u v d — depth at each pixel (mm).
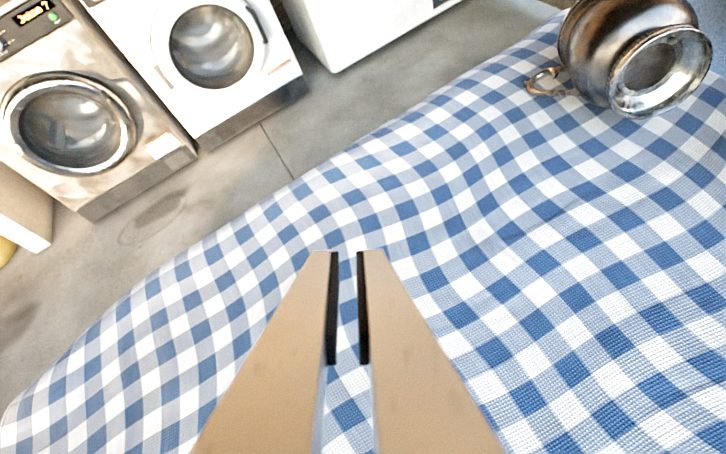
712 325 201
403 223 292
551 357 215
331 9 1707
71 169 1605
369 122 1712
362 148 342
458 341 234
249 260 314
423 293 257
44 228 1892
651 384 195
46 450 270
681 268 221
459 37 1873
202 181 1813
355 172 332
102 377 291
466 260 261
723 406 181
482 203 283
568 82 324
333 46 1827
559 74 332
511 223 267
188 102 1696
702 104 275
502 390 213
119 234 1773
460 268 259
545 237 255
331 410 233
